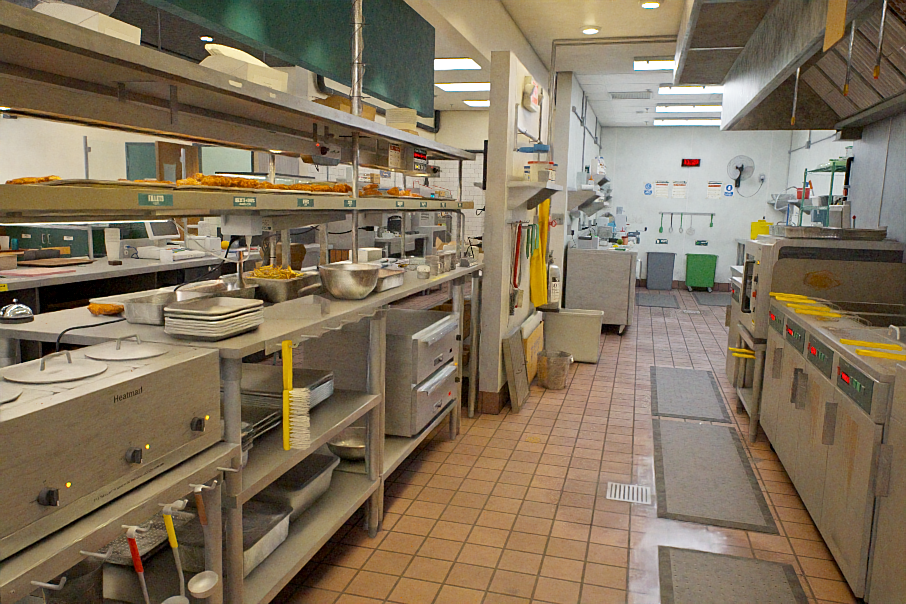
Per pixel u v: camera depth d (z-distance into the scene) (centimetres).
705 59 476.5
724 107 552.4
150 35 733.3
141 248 481.2
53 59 153.9
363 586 246.9
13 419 113.7
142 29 707.9
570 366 593.1
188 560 205.3
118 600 192.1
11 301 362.6
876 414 213.4
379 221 325.3
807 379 298.6
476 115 1237.2
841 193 815.6
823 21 248.4
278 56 370.6
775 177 1126.0
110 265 433.1
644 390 522.0
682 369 589.1
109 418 134.3
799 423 308.1
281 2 355.3
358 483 274.1
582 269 735.5
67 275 375.2
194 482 154.4
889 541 205.5
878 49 300.8
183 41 756.3
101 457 133.0
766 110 560.3
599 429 427.5
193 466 157.4
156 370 146.6
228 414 175.3
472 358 437.6
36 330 185.0
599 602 241.2
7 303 363.4
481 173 1248.7
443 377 351.7
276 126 275.7
